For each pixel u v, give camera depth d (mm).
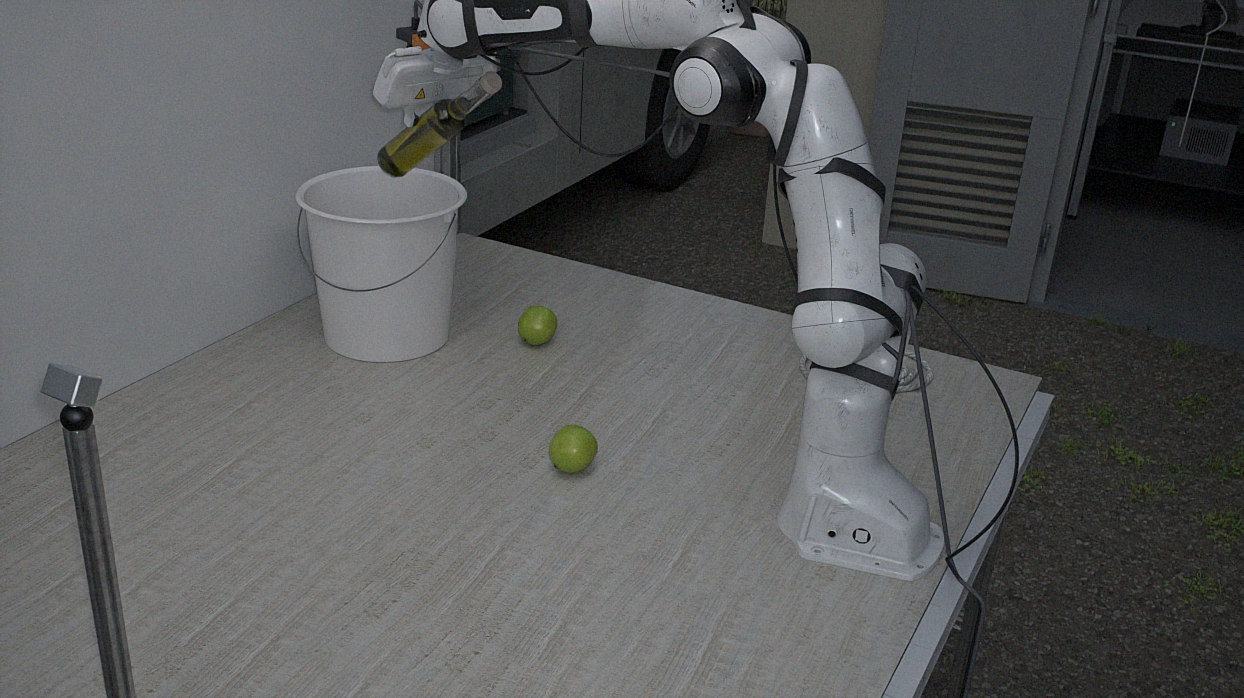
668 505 1729
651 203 5077
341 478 1749
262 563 1563
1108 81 6027
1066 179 4144
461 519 1673
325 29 2164
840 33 4307
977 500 1782
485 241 2600
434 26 1660
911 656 1468
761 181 5411
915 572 1600
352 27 2226
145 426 1850
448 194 2137
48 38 1678
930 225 4415
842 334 1450
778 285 4362
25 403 1792
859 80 4338
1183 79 5874
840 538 1630
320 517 1660
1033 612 2746
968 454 1899
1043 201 4143
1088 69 3986
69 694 1337
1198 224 5178
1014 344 4016
